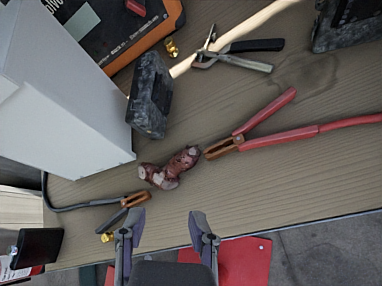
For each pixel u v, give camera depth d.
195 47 0.380
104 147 0.356
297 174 0.270
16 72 0.208
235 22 0.347
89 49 0.393
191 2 0.400
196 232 0.122
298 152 0.273
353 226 0.881
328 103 0.264
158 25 0.378
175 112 0.382
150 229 0.372
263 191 0.287
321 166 0.258
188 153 0.317
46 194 0.549
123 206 0.388
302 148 0.271
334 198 0.247
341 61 0.263
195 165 0.345
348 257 0.874
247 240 1.070
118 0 0.326
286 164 0.278
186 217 0.340
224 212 0.310
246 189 0.299
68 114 0.269
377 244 0.836
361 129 0.244
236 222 0.299
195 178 0.342
